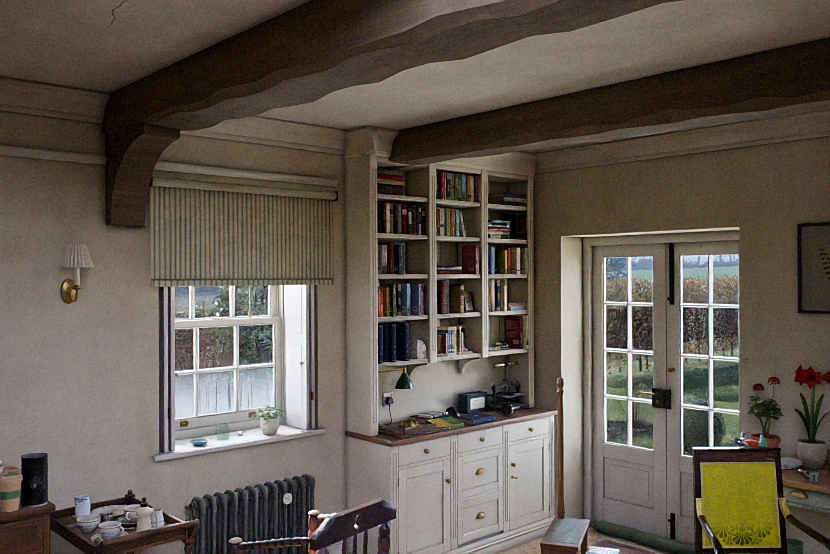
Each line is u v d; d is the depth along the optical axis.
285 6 2.572
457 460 4.922
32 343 3.630
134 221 3.886
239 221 4.292
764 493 3.799
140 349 3.977
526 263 5.659
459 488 4.933
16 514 3.118
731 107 3.208
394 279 5.113
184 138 4.141
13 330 3.576
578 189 5.485
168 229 4.013
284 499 4.324
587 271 5.742
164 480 4.062
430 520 4.772
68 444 3.738
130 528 3.460
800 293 4.362
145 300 3.995
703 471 3.820
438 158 4.639
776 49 3.066
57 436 3.704
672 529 5.276
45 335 3.669
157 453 4.036
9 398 3.564
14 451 3.577
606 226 5.317
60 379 3.714
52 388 3.690
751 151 4.583
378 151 4.648
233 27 2.784
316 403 4.729
